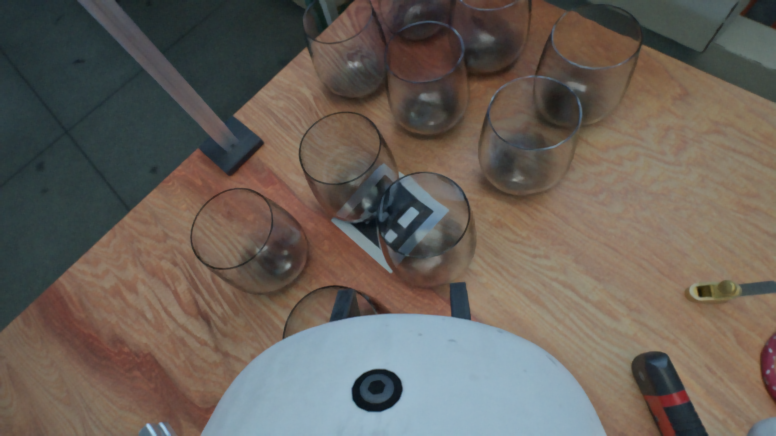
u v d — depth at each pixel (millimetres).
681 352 359
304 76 548
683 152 425
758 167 407
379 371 62
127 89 1861
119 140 1755
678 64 463
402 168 472
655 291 380
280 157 506
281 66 1758
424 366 63
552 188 434
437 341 68
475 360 65
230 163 500
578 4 637
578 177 433
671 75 459
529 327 387
